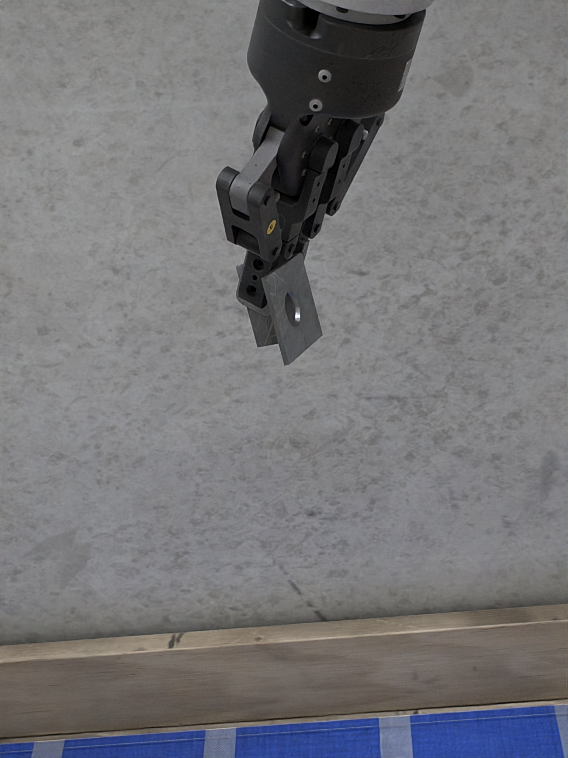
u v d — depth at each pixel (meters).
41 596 1.078
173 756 1.065
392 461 1.032
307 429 1.023
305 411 1.017
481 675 1.071
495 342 0.996
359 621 1.071
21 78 0.929
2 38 0.920
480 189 0.954
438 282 0.979
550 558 1.060
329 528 1.053
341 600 1.076
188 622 1.085
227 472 1.037
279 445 1.028
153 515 1.051
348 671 1.071
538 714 1.066
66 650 1.075
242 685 1.077
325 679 1.074
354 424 1.021
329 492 1.042
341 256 0.973
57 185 0.957
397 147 0.944
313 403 1.015
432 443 1.026
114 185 0.956
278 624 1.085
